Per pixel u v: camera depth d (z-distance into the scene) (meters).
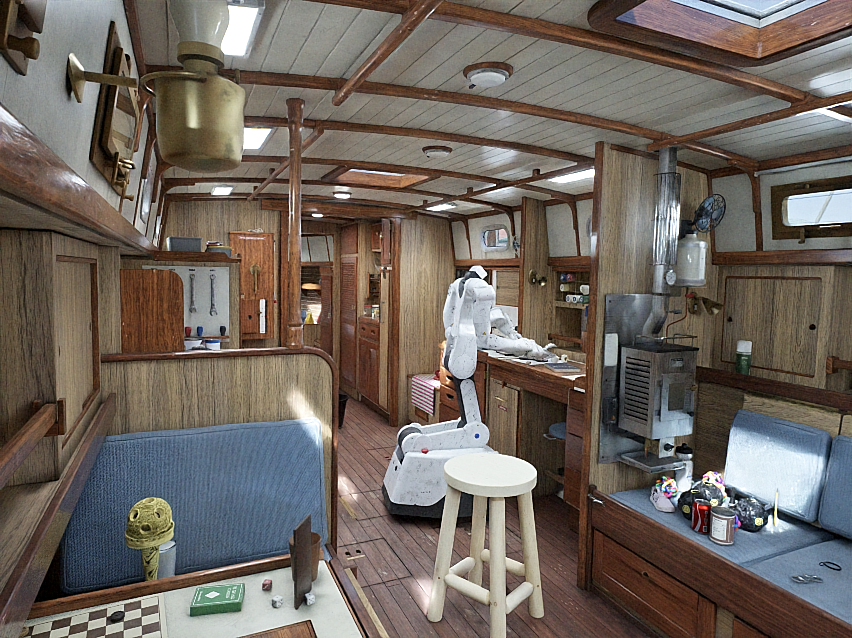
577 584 2.399
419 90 1.647
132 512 1.292
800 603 1.550
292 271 1.760
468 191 3.478
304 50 1.328
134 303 1.603
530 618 2.175
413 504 2.938
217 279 3.047
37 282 0.963
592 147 2.345
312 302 8.241
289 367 1.784
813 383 2.209
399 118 1.991
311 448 1.737
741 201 2.414
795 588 1.648
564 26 1.227
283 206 4.271
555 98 1.747
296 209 1.746
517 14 1.170
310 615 1.032
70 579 1.425
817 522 2.003
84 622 0.987
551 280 3.740
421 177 3.238
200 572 1.131
